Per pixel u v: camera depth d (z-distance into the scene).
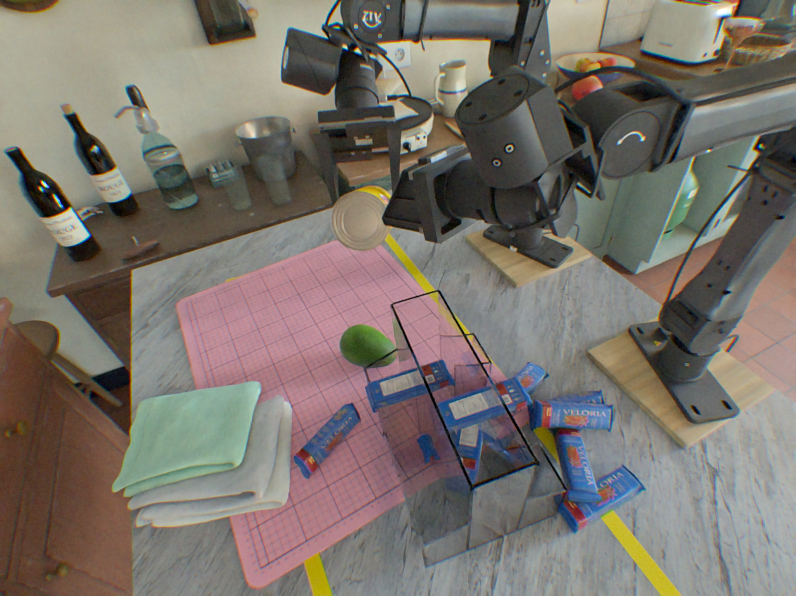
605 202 1.838
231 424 0.613
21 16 1.027
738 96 0.308
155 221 1.238
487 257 0.905
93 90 1.178
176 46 1.200
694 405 0.607
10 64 1.070
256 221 1.196
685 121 0.319
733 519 0.516
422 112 1.352
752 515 0.517
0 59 1.056
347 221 0.533
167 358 0.775
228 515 0.555
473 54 1.602
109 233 1.208
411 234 1.004
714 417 0.592
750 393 0.625
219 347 0.782
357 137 0.546
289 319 0.822
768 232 0.459
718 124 0.335
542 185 0.327
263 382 0.717
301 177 1.370
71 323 1.557
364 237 0.539
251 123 1.354
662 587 0.472
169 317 0.855
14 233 1.303
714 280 0.526
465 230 1.000
